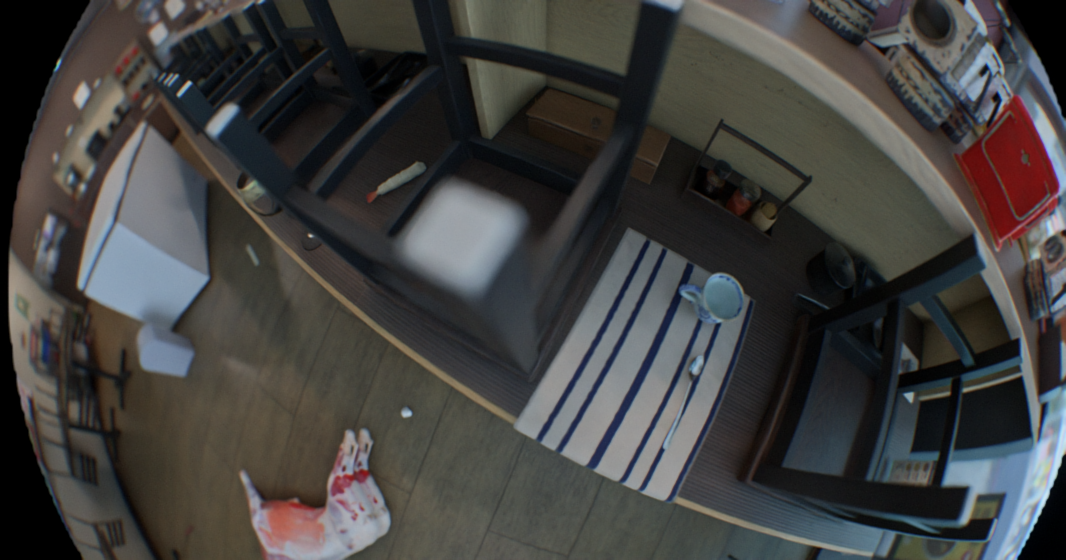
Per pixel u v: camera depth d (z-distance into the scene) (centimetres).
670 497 41.3
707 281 46.2
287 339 118.6
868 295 33.0
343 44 43.7
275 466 98.0
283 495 93.5
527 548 94.8
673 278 53.6
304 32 40.8
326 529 79.7
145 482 71.1
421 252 10.8
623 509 100.5
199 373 108.3
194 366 109.2
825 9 22.7
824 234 58.2
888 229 44.2
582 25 50.6
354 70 50.3
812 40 20.4
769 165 55.7
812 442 40.3
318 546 75.4
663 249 55.4
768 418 43.7
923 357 46.8
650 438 44.9
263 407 106.9
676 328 50.7
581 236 46.5
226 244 135.5
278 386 111.0
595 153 59.8
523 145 62.9
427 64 73.7
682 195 58.2
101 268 49.1
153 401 96.3
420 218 53.0
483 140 52.7
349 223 23.7
